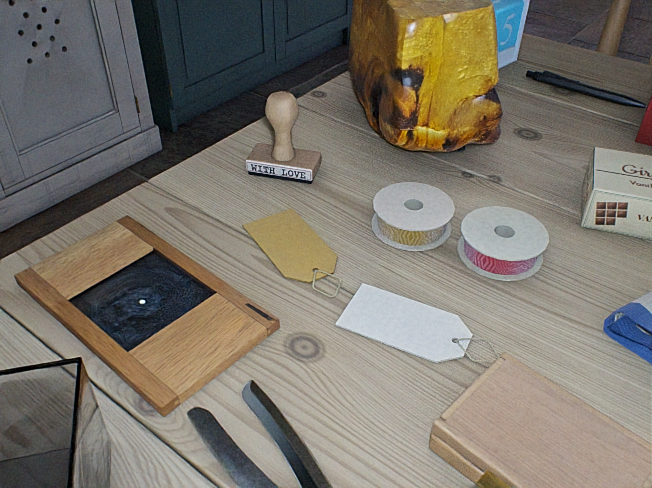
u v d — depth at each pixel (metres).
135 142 1.982
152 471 0.368
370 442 0.384
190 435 0.386
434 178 0.603
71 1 1.654
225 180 0.597
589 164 0.577
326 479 0.358
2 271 0.497
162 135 2.154
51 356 0.433
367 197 0.579
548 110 0.709
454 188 0.591
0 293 0.479
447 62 0.532
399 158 0.630
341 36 2.743
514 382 0.386
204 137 2.147
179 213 0.557
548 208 0.568
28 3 1.570
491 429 0.360
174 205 0.566
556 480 0.337
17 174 1.722
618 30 0.945
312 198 0.577
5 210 1.727
